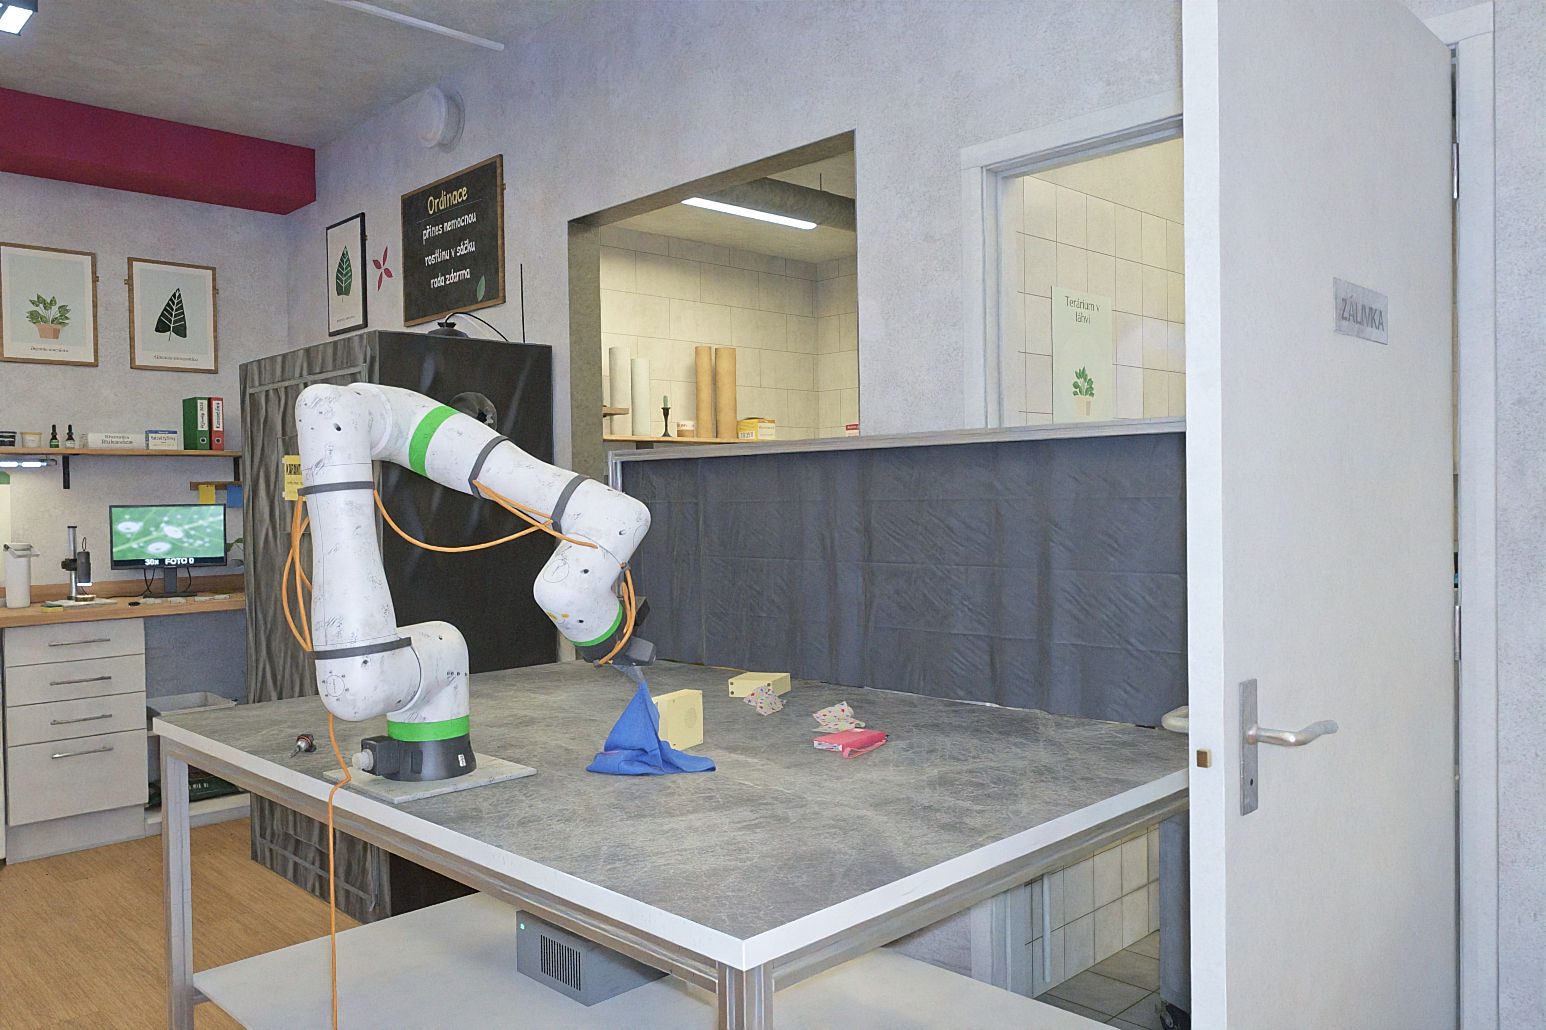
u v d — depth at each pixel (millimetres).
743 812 1727
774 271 7625
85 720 4294
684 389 7096
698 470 3250
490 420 3578
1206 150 1265
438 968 2638
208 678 5187
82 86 4346
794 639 2989
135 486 4979
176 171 4763
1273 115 1366
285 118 4744
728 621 3175
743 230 6878
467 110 4203
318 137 4998
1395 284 1702
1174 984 2735
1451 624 1921
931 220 2702
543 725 2414
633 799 1811
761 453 2999
